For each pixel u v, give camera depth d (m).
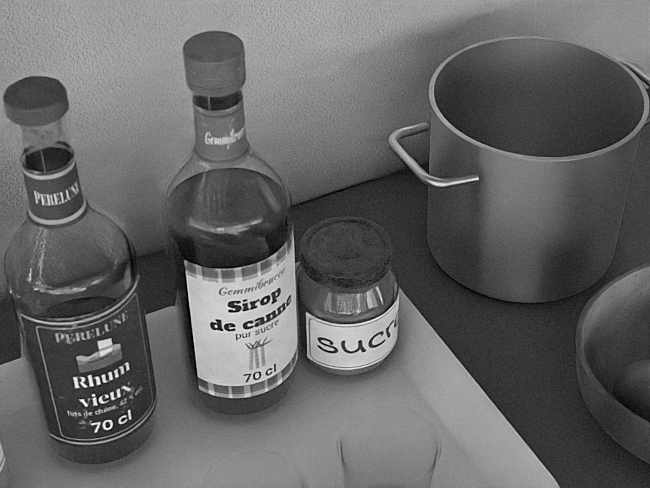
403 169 1.036
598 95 0.925
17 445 0.807
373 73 0.955
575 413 0.827
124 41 0.833
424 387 0.841
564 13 1.013
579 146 0.964
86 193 0.896
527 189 0.830
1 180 0.854
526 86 0.950
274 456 0.798
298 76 0.922
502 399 0.837
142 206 0.928
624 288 0.837
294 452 0.801
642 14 1.058
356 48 0.932
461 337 0.882
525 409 0.830
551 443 0.807
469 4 0.959
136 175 0.907
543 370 0.857
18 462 0.797
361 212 0.989
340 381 0.847
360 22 0.919
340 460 0.795
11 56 0.800
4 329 0.893
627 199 0.998
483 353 0.869
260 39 0.885
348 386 0.844
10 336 0.887
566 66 0.929
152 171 0.912
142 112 0.875
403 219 0.982
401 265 0.940
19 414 0.828
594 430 0.815
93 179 0.891
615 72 0.900
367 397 0.836
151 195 0.925
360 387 0.843
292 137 0.956
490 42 0.919
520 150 0.990
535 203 0.837
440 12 0.950
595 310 0.819
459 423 0.814
